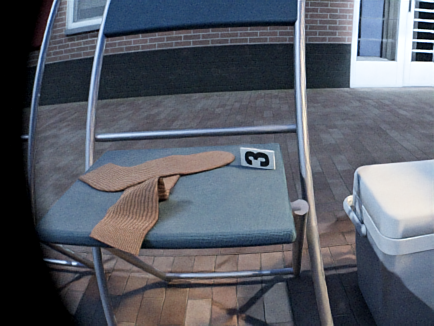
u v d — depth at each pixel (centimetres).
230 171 45.0
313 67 377.0
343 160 179.1
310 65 375.1
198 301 69.6
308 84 379.6
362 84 407.6
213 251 91.3
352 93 366.5
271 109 276.3
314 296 81.6
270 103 298.0
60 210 24.8
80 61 251.9
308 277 88.8
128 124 203.0
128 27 49.1
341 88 393.5
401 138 223.4
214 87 336.3
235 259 90.3
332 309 77.8
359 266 83.3
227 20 58.1
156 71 302.2
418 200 67.0
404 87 426.7
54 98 241.0
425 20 421.1
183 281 74.9
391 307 67.2
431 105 331.1
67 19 231.7
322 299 55.0
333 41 378.4
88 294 54.6
